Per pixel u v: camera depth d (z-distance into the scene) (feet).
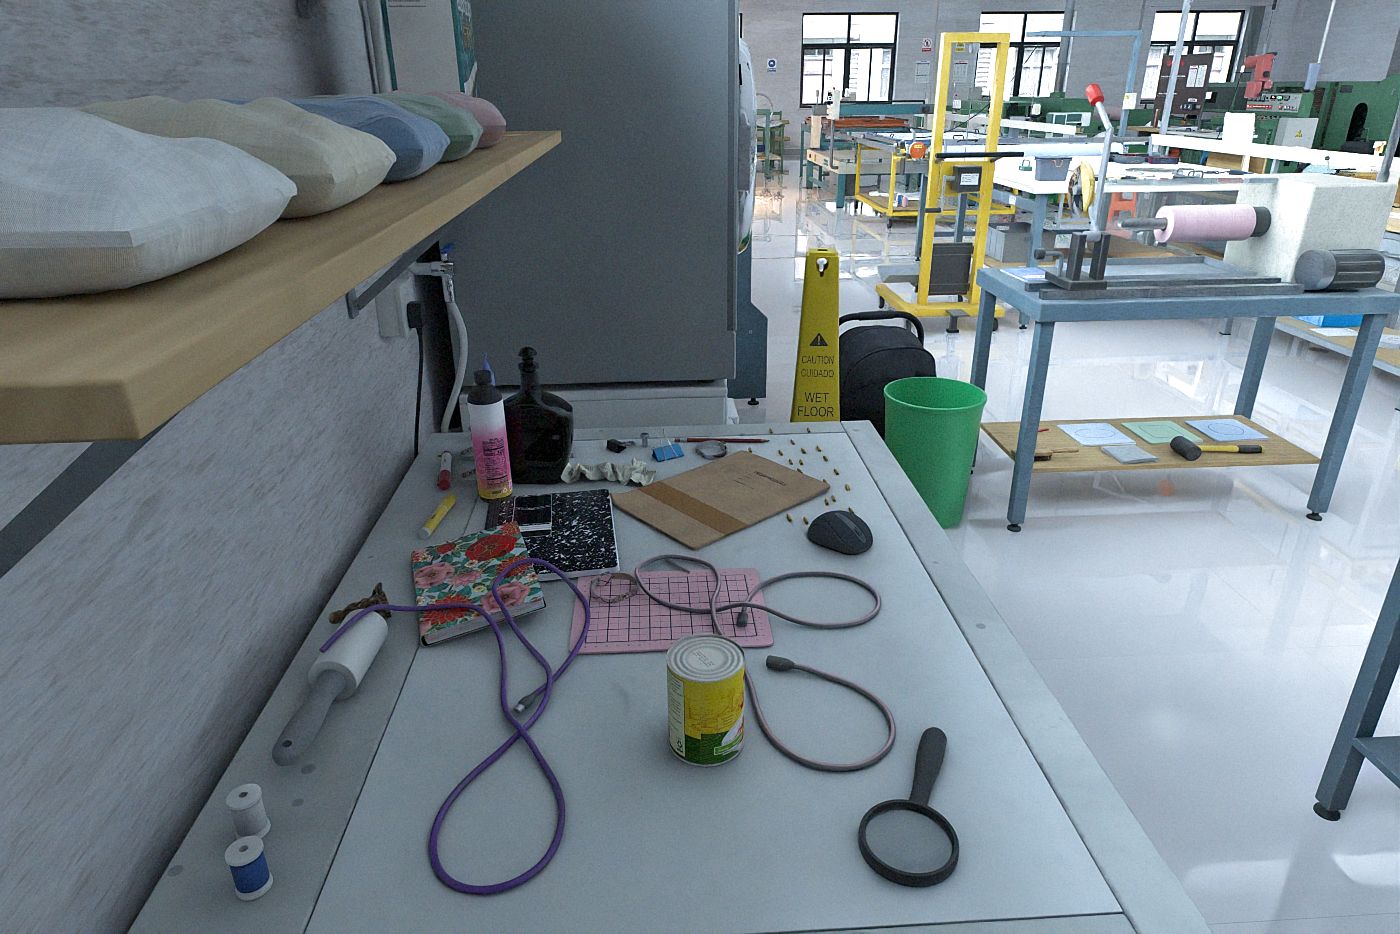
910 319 11.733
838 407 9.819
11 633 2.015
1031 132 48.998
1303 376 14.817
